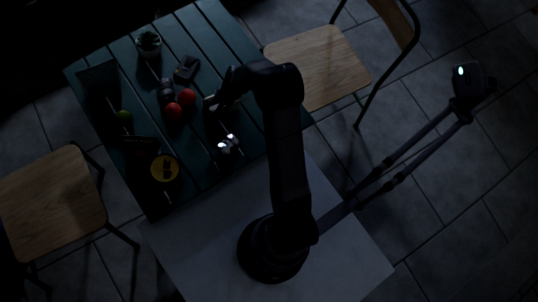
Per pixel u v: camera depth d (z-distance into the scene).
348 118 2.229
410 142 0.993
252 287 1.272
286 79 0.766
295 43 1.798
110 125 1.285
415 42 1.508
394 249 2.018
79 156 1.506
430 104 2.337
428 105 2.332
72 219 1.425
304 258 1.142
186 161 1.279
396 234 2.045
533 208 2.208
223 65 1.409
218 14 1.479
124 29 2.238
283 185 0.874
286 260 1.063
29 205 1.417
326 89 1.740
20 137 1.953
